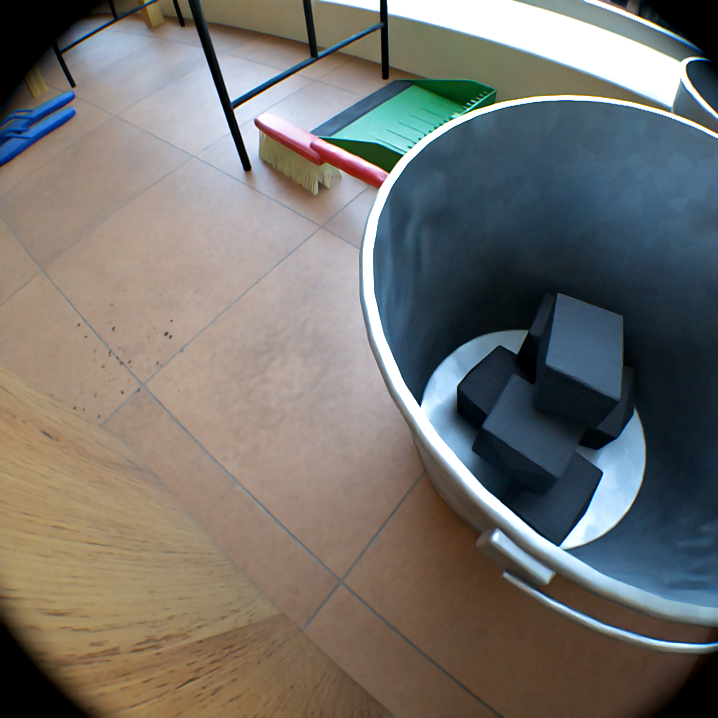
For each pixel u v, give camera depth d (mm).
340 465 376
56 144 701
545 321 338
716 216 255
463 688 285
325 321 456
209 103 715
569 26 850
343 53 787
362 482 368
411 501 357
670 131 241
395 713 279
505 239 330
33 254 545
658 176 266
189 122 685
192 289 489
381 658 299
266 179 585
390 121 638
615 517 334
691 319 305
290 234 526
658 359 345
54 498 172
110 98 773
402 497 359
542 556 119
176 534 278
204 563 272
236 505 362
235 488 370
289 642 262
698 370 306
